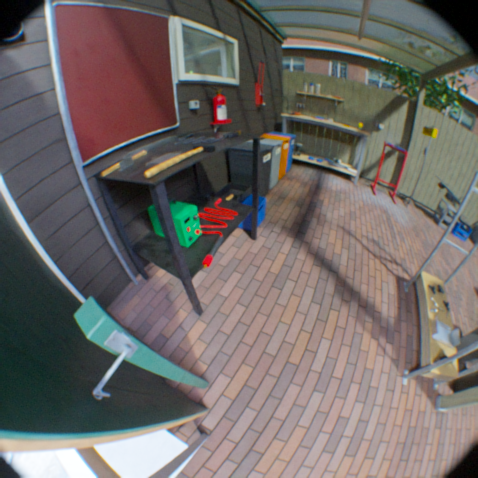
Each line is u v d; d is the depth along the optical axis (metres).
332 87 1.879
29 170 0.382
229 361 0.846
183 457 0.251
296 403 0.643
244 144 1.707
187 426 0.569
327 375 0.727
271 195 2.034
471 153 0.861
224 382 0.760
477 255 1.095
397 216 1.782
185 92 0.971
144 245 1.062
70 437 0.053
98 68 0.391
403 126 1.582
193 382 0.539
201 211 1.291
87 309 0.178
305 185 2.252
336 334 0.894
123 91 0.590
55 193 0.554
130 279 1.219
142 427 0.165
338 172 2.737
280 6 0.689
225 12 0.657
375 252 1.342
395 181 2.276
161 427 0.228
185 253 1.000
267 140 1.882
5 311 0.095
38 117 0.307
